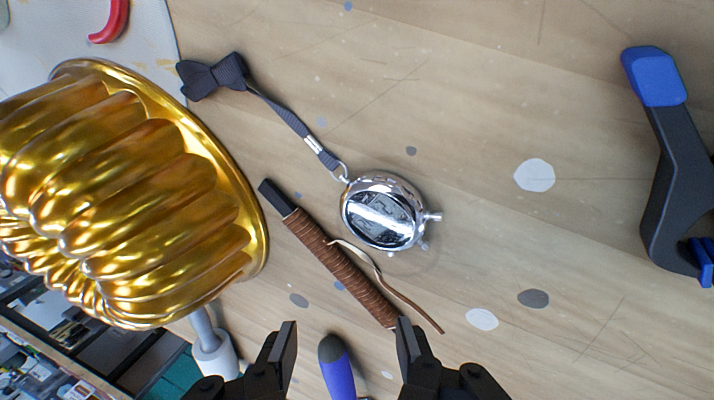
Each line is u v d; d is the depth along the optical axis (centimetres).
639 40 12.2
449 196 19.6
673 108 11.5
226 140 24.4
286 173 24.0
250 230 28.1
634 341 20.5
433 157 18.5
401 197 19.0
